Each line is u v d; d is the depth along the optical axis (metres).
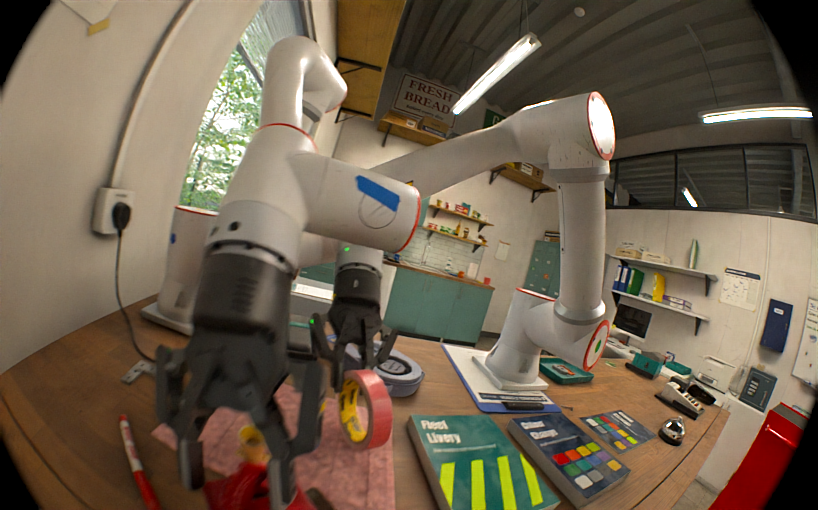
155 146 0.397
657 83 1.553
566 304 0.456
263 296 0.156
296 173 0.208
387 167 0.362
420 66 3.286
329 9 1.056
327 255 0.461
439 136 3.284
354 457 0.270
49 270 0.154
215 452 0.195
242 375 0.136
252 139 0.214
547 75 2.544
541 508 0.194
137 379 0.224
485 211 3.933
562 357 0.484
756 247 0.879
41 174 0.103
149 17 0.180
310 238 0.411
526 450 0.335
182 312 0.389
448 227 3.854
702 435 0.288
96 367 0.183
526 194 4.037
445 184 0.405
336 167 0.230
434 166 0.378
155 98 0.330
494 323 4.242
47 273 0.149
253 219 0.168
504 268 4.132
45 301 0.143
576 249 0.406
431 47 2.779
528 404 0.470
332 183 0.224
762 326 0.698
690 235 1.803
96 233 0.276
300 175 0.210
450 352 0.716
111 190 0.269
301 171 0.211
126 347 0.263
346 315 0.356
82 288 0.248
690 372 1.436
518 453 0.303
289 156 0.208
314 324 0.334
